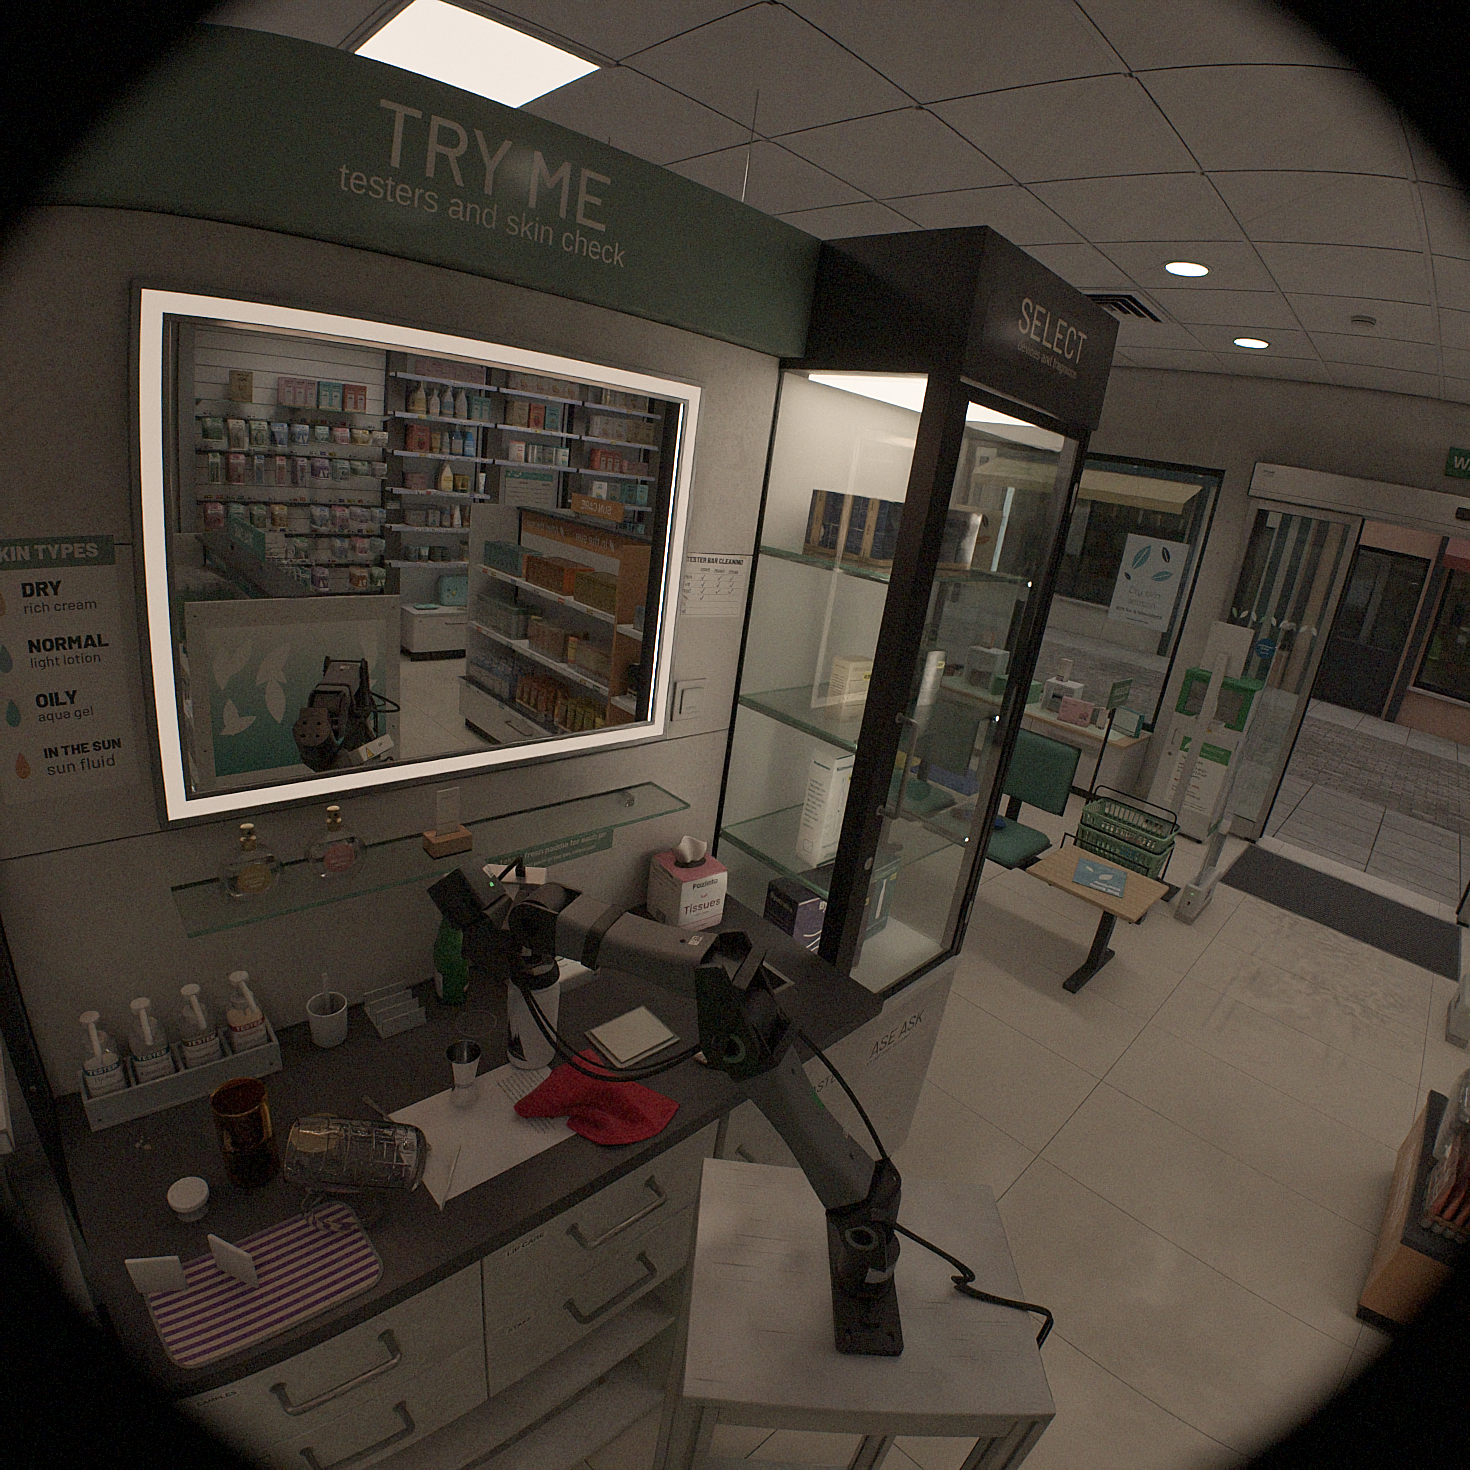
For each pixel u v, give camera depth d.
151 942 0.937
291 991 1.102
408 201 0.833
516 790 1.282
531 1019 1.082
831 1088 1.371
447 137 0.835
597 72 2.059
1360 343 3.333
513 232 0.931
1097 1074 2.607
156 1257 0.679
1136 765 5.341
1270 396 4.538
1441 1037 2.964
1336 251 2.374
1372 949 3.676
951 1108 2.383
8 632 0.734
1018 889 3.863
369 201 0.804
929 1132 2.277
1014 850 3.236
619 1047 1.178
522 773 1.280
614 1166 0.981
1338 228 2.186
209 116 0.662
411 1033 1.149
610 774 1.417
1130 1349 1.642
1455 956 3.669
